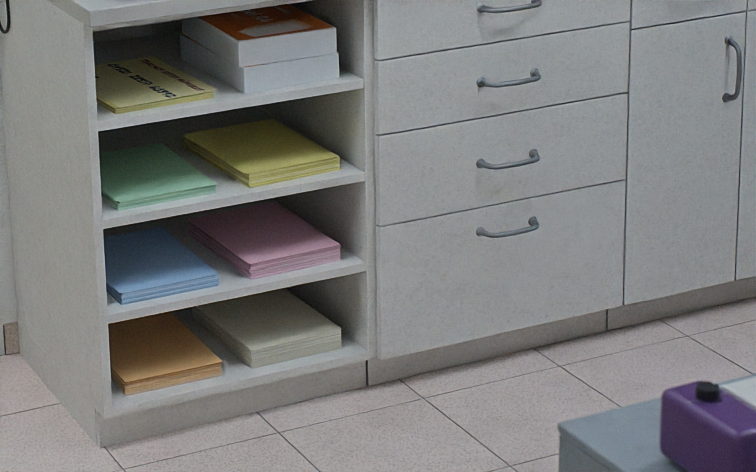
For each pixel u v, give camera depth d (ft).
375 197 12.651
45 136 12.529
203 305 13.433
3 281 13.724
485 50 12.657
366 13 12.289
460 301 13.060
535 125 12.967
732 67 13.549
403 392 13.041
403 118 12.520
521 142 12.953
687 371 13.210
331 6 12.702
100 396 12.216
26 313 13.544
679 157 13.546
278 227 13.135
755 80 13.664
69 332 12.646
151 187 12.248
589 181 13.269
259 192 12.298
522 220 13.112
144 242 13.028
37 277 13.161
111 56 13.159
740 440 6.539
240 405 12.765
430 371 13.343
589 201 13.310
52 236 12.698
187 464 12.143
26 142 12.951
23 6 12.576
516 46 12.750
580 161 13.196
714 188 13.746
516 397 12.909
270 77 12.236
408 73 12.453
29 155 12.928
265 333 12.937
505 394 12.959
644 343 13.678
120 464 12.175
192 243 13.214
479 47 12.631
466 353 13.433
